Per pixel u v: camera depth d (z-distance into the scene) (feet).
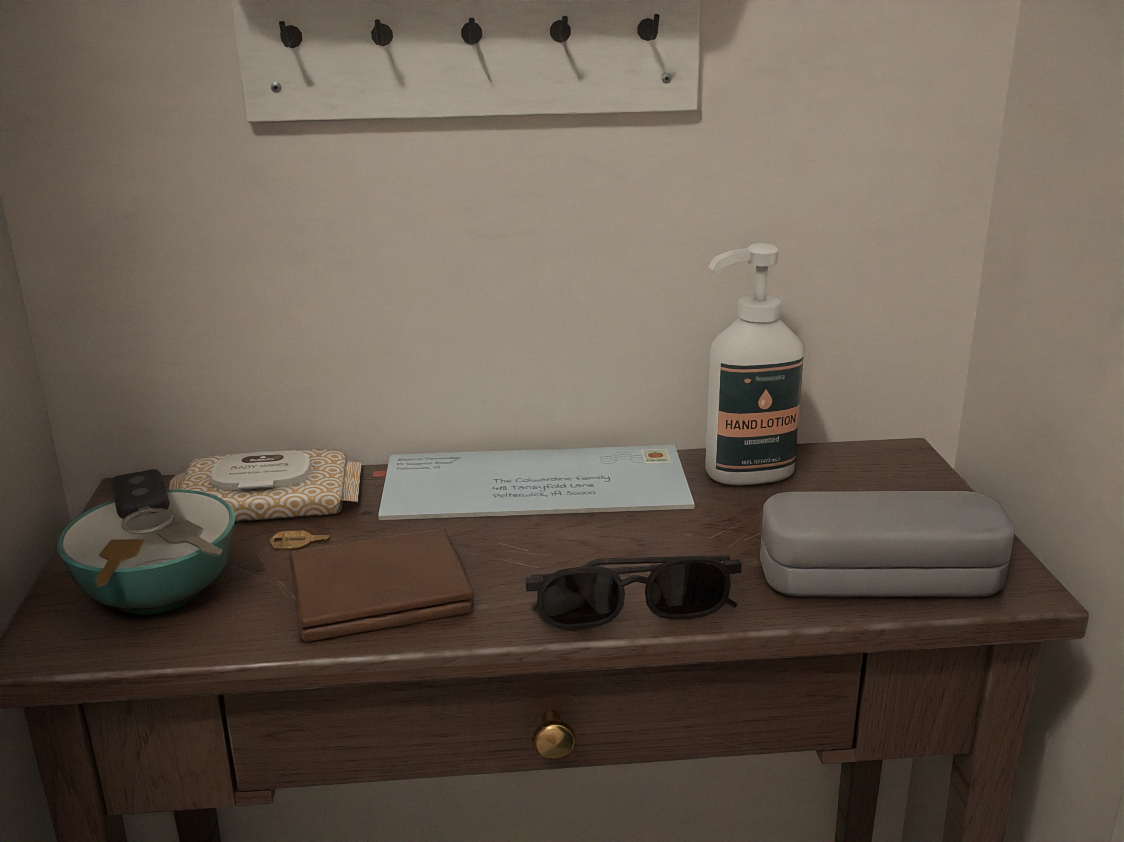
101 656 2.260
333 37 2.656
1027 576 2.497
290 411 3.064
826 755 2.541
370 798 3.619
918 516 2.411
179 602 2.401
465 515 2.784
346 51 2.671
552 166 2.862
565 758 2.469
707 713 2.455
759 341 2.772
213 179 2.800
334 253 2.901
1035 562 2.552
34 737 2.307
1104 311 2.496
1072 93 2.585
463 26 2.667
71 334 2.924
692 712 2.450
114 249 2.846
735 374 2.789
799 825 3.831
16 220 2.796
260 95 2.693
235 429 3.070
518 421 3.137
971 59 2.850
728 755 2.507
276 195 2.829
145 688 2.226
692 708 2.445
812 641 2.326
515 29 2.685
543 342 3.050
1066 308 2.655
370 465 3.066
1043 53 2.705
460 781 3.624
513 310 3.006
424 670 2.268
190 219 2.834
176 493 2.583
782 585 2.415
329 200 2.846
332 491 2.794
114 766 2.377
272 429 3.080
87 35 2.642
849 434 3.247
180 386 3.007
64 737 2.313
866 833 3.596
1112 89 2.425
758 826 3.816
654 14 2.700
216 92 2.718
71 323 2.912
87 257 2.848
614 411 3.151
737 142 2.881
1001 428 3.013
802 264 3.028
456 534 2.705
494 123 2.807
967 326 3.145
